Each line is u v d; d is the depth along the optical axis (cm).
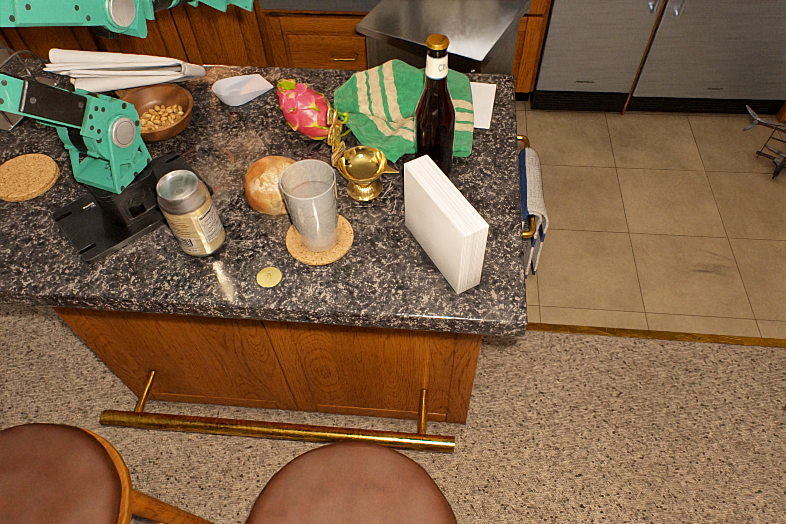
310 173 92.7
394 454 91.0
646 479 150.4
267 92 106.0
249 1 87.4
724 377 167.1
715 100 231.0
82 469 90.7
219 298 78.4
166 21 221.4
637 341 174.9
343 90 100.6
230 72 110.1
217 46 228.2
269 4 211.3
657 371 168.8
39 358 177.4
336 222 85.4
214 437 160.5
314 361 138.2
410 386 144.5
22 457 92.2
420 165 75.2
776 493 147.7
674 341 174.6
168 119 98.8
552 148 227.9
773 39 206.1
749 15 199.9
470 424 160.6
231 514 148.1
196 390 159.4
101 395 169.3
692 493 148.1
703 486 149.1
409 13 158.5
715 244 196.4
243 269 81.3
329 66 230.6
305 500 86.8
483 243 71.0
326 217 86.1
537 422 160.4
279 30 219.7
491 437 158.2
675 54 213.8
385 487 87.4
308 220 85.8
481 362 172.1
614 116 238.5
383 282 79.2
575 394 165.1
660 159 222.3
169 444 159.7
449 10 158.8
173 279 80.6
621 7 201.0
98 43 234.7
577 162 222.7
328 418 162.8
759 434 156.8
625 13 202.6
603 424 159.6
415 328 78.1
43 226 87.3
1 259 83.7
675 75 220.6
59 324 184.6
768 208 205.5
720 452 154.2
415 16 157.5
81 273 81.7
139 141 80.7
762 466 151.8
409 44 151.4
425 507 85.4
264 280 79.9
